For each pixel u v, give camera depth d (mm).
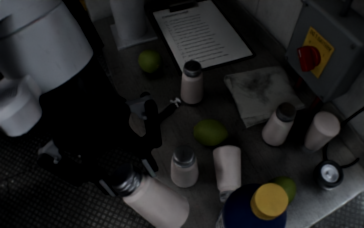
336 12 415
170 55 725
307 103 629
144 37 761
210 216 490
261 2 688
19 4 151
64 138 242
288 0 585
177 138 586
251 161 550
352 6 428
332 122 471
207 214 492
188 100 621
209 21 804
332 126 466
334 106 562
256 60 712
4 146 1568
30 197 1382
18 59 167
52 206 1355
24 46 164
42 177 1450
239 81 638
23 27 160
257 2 706
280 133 522
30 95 158
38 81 179
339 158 544
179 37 764
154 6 865
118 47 741
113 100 240
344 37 395
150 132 274
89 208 1351
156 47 749
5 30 155
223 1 861
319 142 492
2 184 1422
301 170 533
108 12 840
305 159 547
